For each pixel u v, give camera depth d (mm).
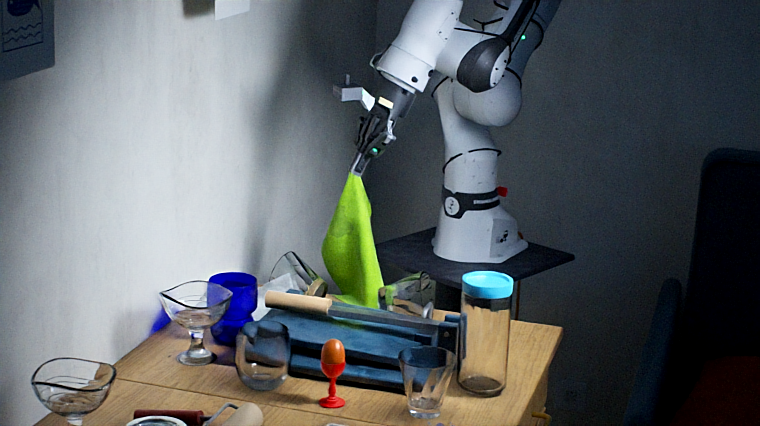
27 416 1808
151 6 2043
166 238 2192
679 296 3043
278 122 2653
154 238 2147
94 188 1928
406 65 2262
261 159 2583
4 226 1700
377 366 2015
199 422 1786
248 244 2565
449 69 2334
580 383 3310
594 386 3309
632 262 3199
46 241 1809
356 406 1918
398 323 2069
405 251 2749
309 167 2872
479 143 2667
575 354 3304
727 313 2903
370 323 2122
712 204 2878
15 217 1724
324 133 2948
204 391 1950
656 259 3179
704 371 2740
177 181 2210
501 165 3241
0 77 1531
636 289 3213
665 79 3065
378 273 2324
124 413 1864
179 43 2157
